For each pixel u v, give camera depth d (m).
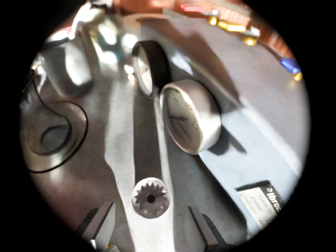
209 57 0.107
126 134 0.172
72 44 0.150
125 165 0.149
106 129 0.173
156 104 0.209
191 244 0.065
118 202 0.125
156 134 0.177
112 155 0.154
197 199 0.134
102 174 0.140
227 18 0.273
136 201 0.098
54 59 0.144
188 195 0.136
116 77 0.239
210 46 0.122
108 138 0.166
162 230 0.115
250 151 0.084
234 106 0.083
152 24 0.146
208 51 0.114
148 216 0.089
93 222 0.057
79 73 0.181
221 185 0.130
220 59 0.108
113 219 0.079
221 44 0.130
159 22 0.153
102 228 0.057
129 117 0.189
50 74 0.161
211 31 0.153
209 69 0.096
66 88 0.185
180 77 0.127
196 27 0.156
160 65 0.134
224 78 0.091
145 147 0.164
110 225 0.071
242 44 0.140
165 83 0.149
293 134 0.067
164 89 0.120
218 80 0.091
